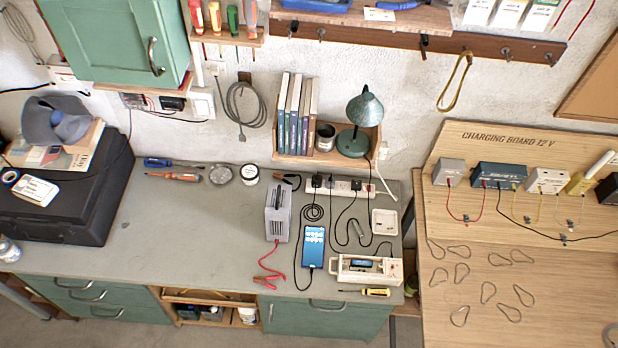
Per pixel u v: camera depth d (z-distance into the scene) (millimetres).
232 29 1131
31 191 1324
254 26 1123
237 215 1602
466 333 1329
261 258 1510
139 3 964
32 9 1169
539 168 1563
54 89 1427
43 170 1411
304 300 1593
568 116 1379
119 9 980
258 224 1589
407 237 2172
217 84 1343
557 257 1500
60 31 1038
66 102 1387
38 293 1719
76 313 1928
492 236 1512
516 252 1498
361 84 1337
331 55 1250
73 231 1379
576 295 1427
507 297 1404
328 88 1359
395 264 1477
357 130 1445
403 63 1260
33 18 1194
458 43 1169
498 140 1458
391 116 1449
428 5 1039
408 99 1379
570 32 1140
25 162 1417
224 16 1160
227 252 1518
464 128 1418
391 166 1682
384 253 1565
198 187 1654
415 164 1663
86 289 1635
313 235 1571
